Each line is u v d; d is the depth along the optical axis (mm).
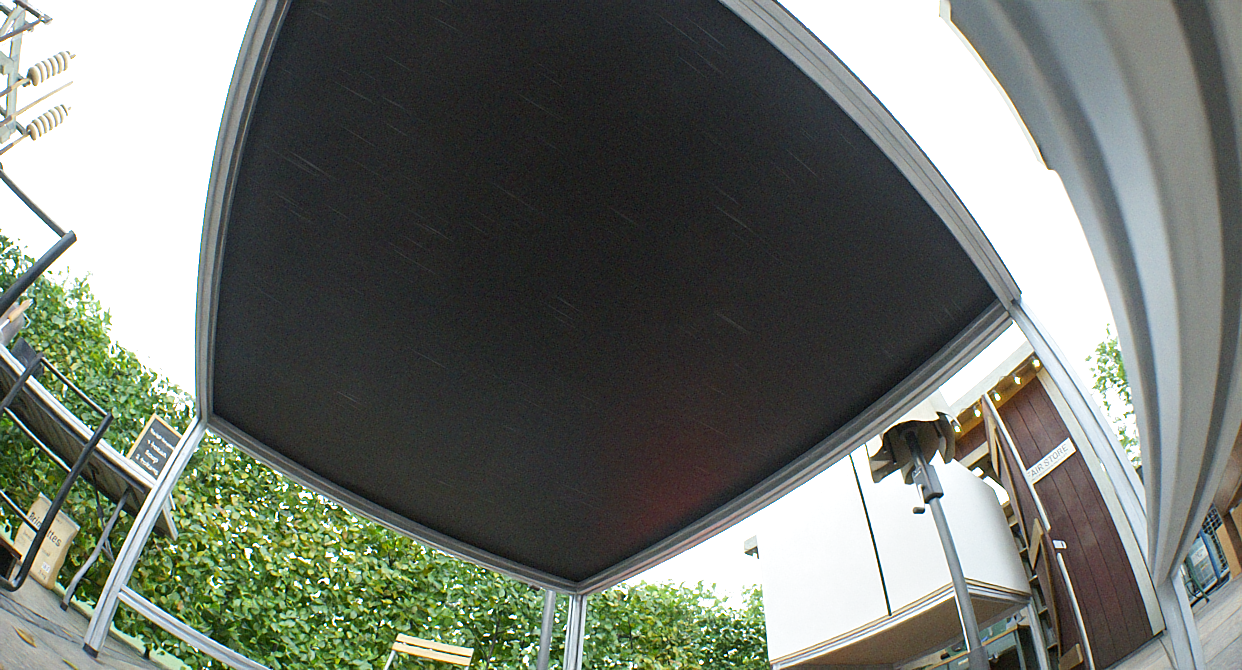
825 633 1931
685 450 1022
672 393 922
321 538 2609
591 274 779
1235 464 647
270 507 2454
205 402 1023
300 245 773
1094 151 54
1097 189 57
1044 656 1537
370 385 968
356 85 610
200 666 1530
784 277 760
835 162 642
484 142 660
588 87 609
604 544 1296
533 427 1003
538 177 688
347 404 1013
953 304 765
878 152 624
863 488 2245
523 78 605
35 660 190
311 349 921
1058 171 67
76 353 1941
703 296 790
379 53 584
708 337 839
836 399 915
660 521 1204
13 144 579
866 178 650
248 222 749
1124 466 400
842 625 1881
